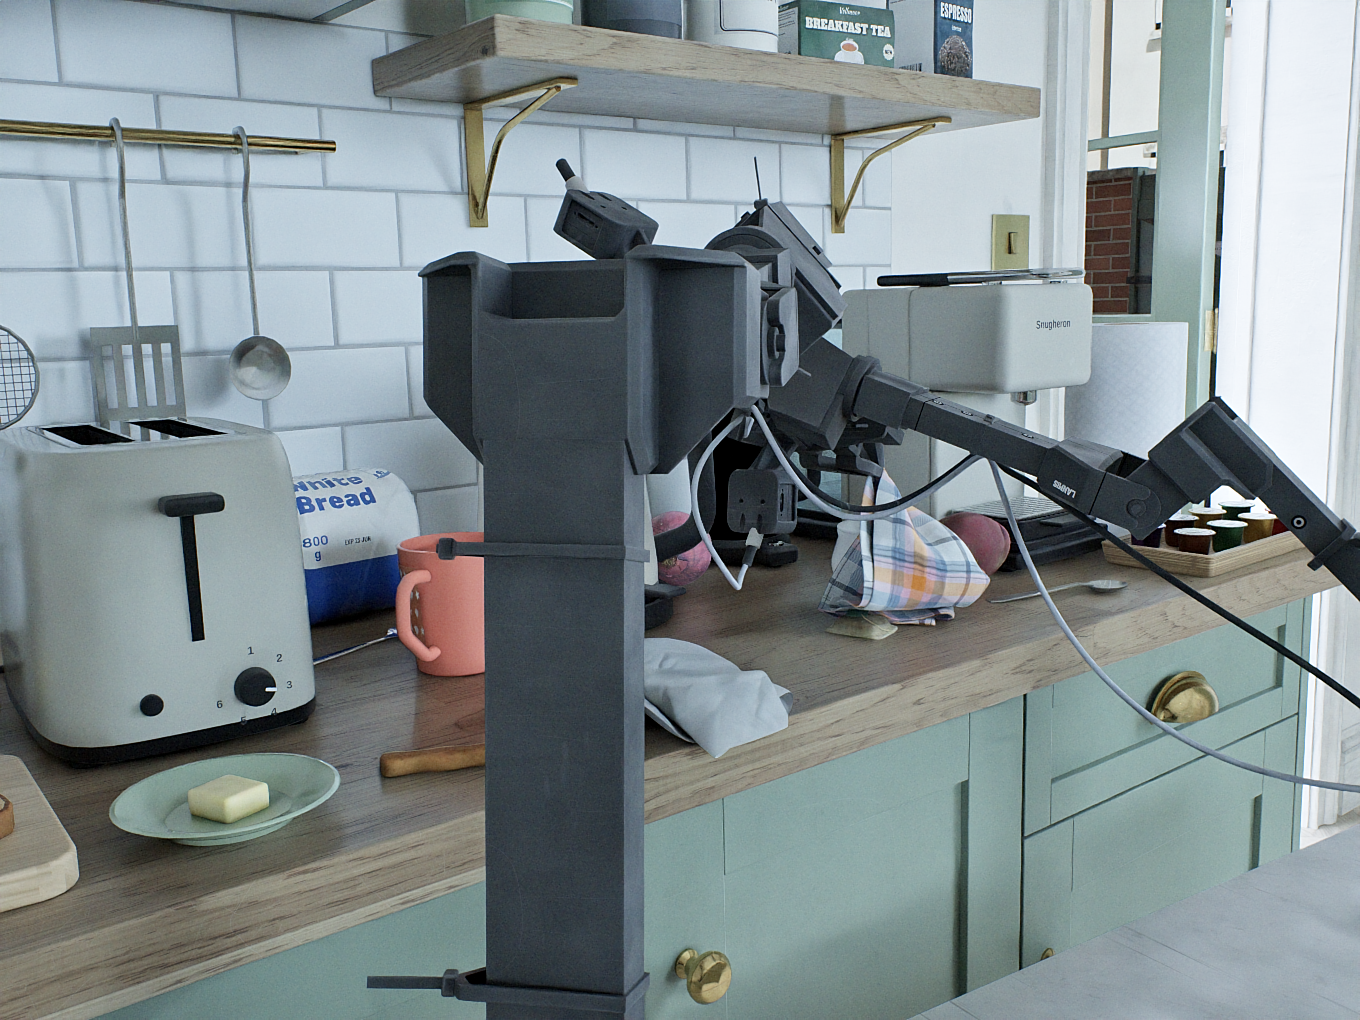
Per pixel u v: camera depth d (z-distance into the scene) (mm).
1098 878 1162
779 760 820
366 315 1276
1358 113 2535
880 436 925
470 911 728
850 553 1081
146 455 753
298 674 816
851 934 953
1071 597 1121
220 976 638
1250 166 2694
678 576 1179
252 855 635
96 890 601
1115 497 760
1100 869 1148
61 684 749
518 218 1373
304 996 668
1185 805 1232
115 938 567
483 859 685
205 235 1170
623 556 335
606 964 344
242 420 1210
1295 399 2692
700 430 351
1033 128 1924
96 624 741
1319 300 2629
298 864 623
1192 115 2747
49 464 738
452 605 912
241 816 665
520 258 1380
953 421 828
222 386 1195
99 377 1094
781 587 1190
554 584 342
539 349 340
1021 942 1084
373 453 1297
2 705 893
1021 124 1905
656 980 823
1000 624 1036
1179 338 1323
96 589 739
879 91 1361
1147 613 1080
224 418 1199
